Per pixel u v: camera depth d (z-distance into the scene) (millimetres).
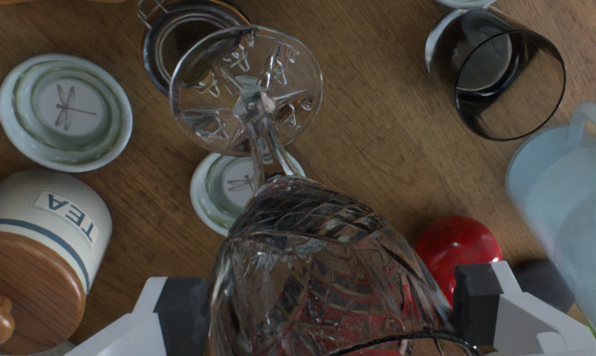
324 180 502
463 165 527
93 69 395
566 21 487
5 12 387
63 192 423
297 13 435
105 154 428
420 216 541
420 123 499
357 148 496
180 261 505
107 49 414
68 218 405
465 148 520
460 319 156
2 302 359
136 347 128
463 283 155
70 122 422
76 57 391
